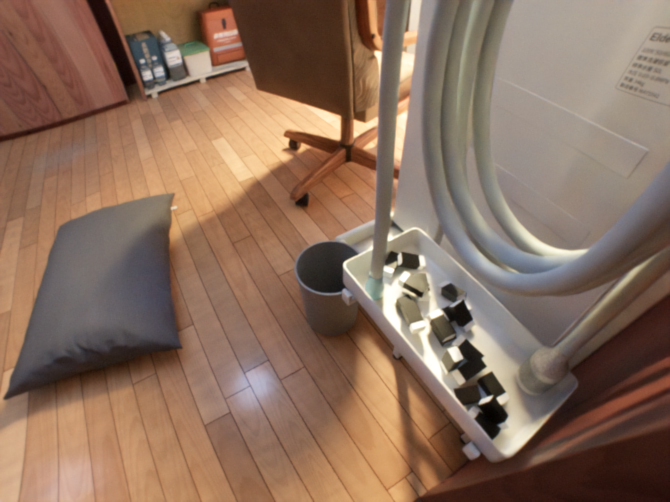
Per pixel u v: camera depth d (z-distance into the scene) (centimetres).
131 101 210.4
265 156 153.5
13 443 70.9
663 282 25.2
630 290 24.8
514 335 44.8
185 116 187.0
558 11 40.7
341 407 80.3
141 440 72.7
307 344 91.7
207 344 91.1
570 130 46.9
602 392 31.6
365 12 68.3
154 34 218.9
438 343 45.9
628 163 41.5
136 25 208.7
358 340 92.6
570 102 45.0
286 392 82.7
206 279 106.3
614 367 36.4
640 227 15.3
